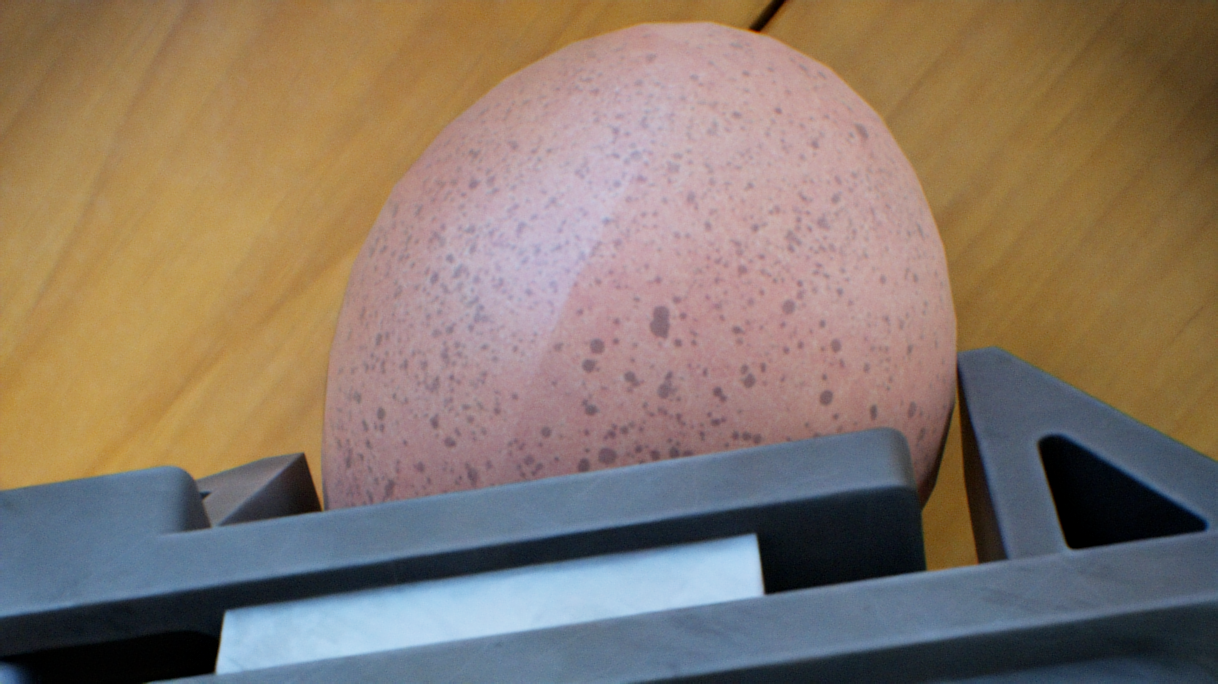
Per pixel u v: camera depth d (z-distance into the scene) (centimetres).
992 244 24.3
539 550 17.0
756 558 16.7
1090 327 24.1
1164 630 15.4
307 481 22.8
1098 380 24.1
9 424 27.6
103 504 18.1
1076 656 15.5
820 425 19.9
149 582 17.3
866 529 16.9
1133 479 20.3
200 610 17.3
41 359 27.4
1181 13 23.6
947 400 21.3
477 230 19.9
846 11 24.5
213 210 26.6
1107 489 20.7
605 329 19.4
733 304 19.4
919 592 15.7
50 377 27.4
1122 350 24.0
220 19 26.4
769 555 17.0
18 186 27.3
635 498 17.0
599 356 19.4
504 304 19.7
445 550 17.0
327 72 26.1
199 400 26.9
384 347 20.5
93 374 27.2
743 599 16.0
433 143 21.4
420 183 20.9
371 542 17.2
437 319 20.0
